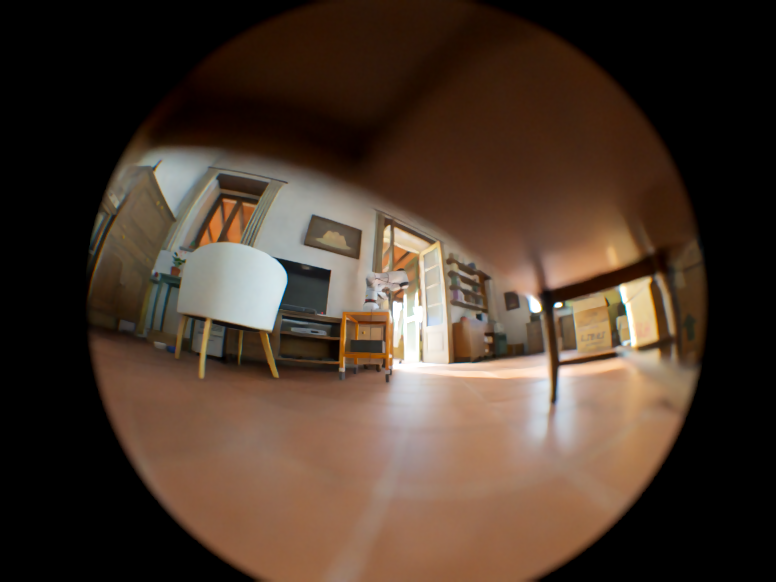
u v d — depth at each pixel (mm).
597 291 353
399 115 113
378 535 85
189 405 226
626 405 160
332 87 77
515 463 190
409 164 107
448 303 3486
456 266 3805
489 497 129
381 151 99
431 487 176
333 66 57
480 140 81
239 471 126
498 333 3874
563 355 1743
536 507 78
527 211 137
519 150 80
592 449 120
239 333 1198
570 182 88
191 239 1326
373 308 1503
